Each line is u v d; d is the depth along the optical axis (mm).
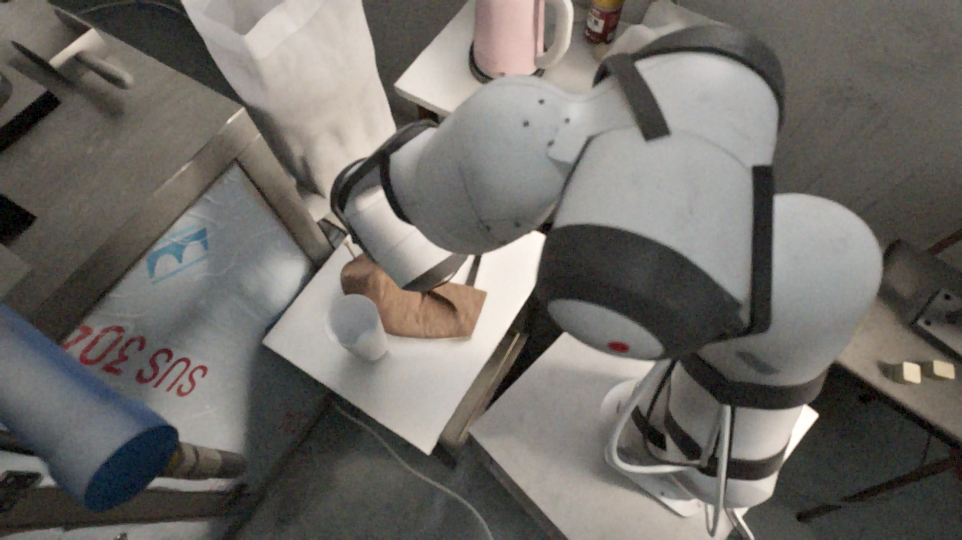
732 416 393
